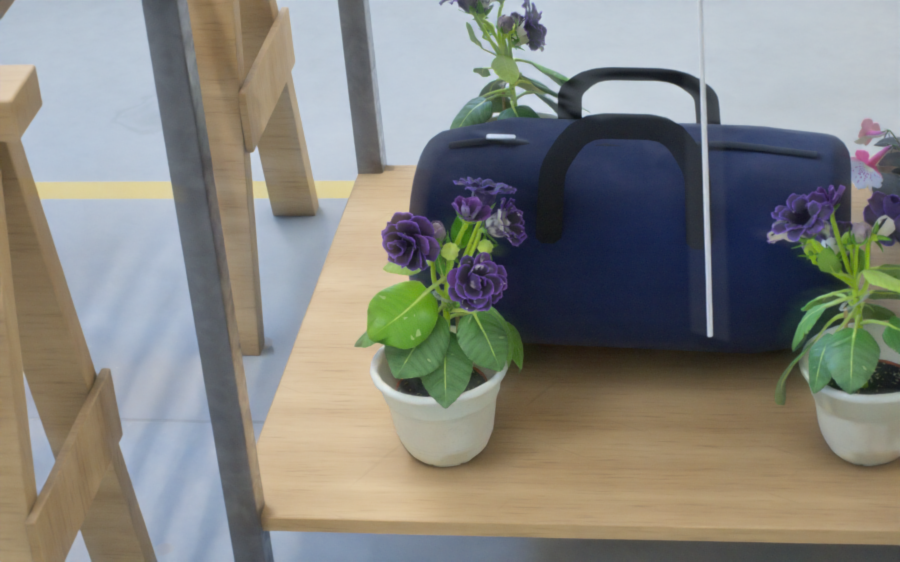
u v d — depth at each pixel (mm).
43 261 2049
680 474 2197
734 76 3374
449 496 2197
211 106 2724
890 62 3373
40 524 2008
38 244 2035
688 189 2241
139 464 2637
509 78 2517
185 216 2015
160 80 1947
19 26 3751
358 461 2260
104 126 3403
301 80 3482
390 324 2136
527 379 2361
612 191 2279
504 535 2162
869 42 3437
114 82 3533
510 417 2304
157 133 3368
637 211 2267
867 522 2108
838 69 3367
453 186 2308
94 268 3038
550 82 3406
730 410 2282
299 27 3652
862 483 2160
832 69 3368
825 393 2123
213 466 2621
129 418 2721
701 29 1804
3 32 3735
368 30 2685
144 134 3369
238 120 2724
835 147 2325
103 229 3129
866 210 2109
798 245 2241
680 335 2297
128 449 2665
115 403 2218
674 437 2250
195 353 2834
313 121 3359
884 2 3556
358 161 2771
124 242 3092
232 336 2088
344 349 2440
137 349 2853
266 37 2833
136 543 2329
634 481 2193
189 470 2618
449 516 2170
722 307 2266
